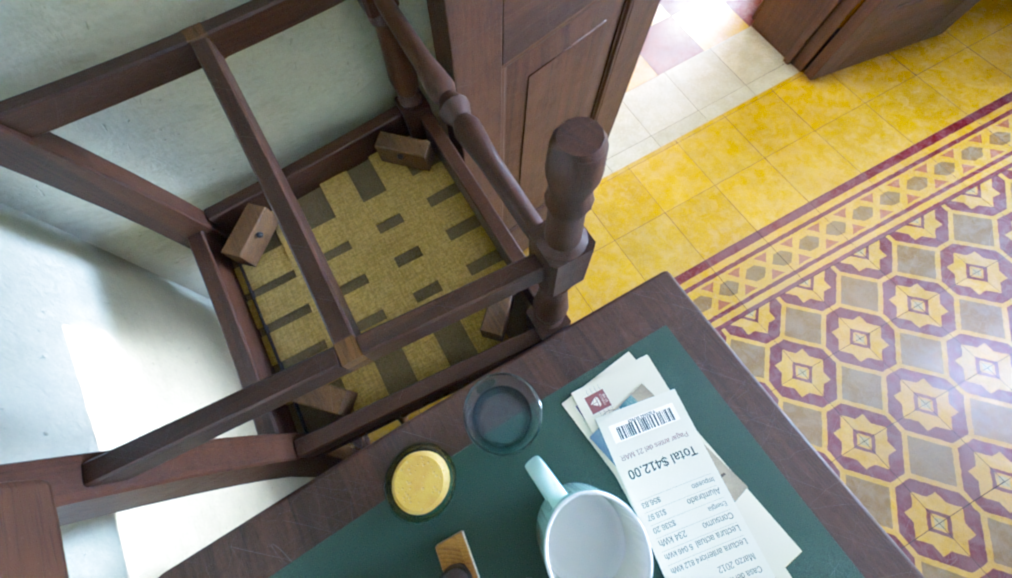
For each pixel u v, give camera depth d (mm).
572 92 858
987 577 1147
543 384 537
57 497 324
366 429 582
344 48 637
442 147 695
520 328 638
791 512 494
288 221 406
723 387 536
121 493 359
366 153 744
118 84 484
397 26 506
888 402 1272
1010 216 1457
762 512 492
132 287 740
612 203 1486
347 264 686
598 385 532
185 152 652
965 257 1414
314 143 747
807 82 1641
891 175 1511
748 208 1476
